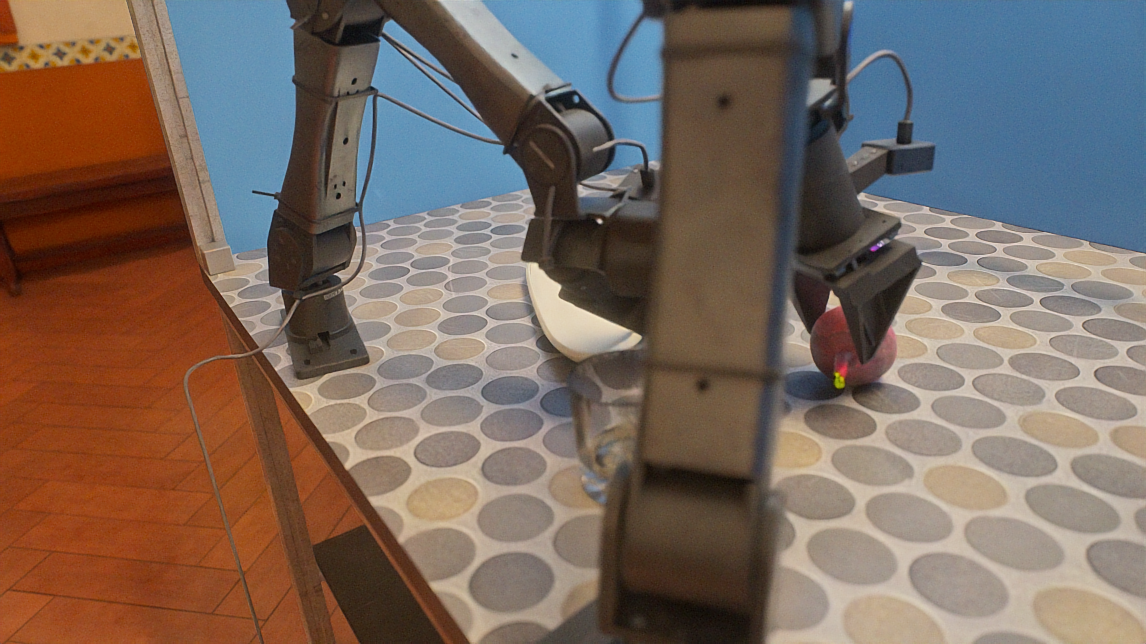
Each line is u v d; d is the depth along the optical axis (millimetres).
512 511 577
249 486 2003
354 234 847
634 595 383
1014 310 834
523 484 607
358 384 777
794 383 723
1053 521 529
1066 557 498
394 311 945
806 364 755
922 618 460
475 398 736
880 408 674
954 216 1135
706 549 335
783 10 311
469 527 564
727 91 326
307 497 1943
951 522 535
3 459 2203
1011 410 657
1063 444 608
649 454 347
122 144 3804
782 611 472
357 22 678
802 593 484
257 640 1524
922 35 1118
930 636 448
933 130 1144
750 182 332
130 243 3945
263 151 1172
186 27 1069
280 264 813
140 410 2415
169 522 1887
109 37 3644
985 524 531
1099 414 643
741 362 336
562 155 590
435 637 1195
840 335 681
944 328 806
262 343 884
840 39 539
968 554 506
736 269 339
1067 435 619
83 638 1559
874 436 635
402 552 556
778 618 467
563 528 556
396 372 796
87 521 1912
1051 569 489
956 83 1096
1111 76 935
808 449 625
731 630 359
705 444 339
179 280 3507
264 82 1144
